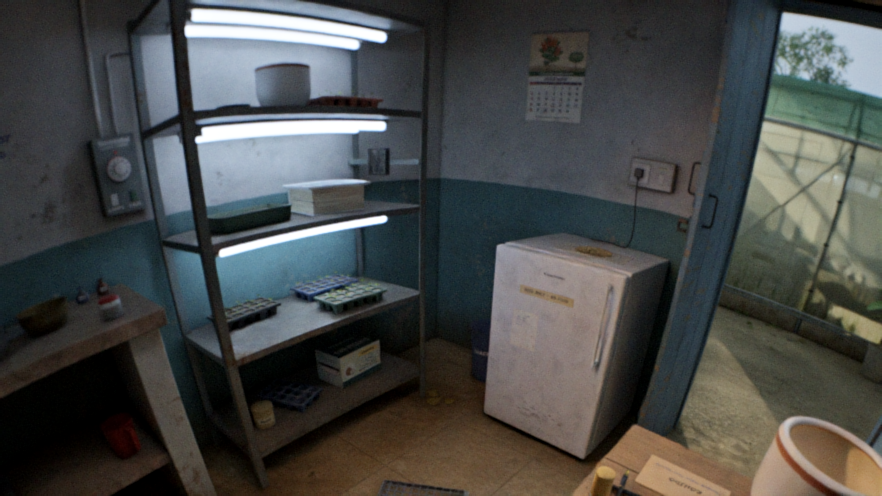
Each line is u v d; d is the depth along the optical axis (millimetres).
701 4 1076
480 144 2017
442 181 2282
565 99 1631
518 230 2165
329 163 1724
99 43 806
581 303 1534
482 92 1839
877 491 476
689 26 1154
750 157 1307
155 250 1337
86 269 1162
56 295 1048
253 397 1939
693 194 1234
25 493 1065
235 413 1830
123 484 1176
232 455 1865
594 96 1551
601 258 1553
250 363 1920
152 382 1120
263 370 1996
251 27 1013
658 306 1903
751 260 3823
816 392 2761
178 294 1457
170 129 970
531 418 1960
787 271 3627
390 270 2344
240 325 1591
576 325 1593
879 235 2851
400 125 1889
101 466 1195
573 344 1642
